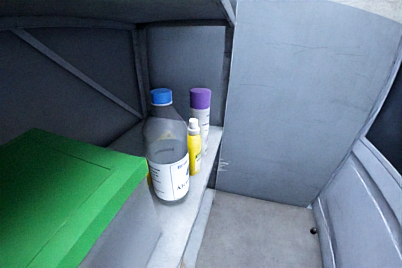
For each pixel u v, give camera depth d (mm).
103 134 513
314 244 706
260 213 894
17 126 247
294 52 507
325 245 642
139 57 593
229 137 792
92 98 439
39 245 80
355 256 435
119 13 342
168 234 279
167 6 313
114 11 316
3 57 189
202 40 577
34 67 256
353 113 544
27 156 162
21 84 239
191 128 354
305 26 448
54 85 314
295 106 613
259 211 906
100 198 123
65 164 156
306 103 592
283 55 524
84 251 97
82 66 378
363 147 563
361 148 575
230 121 741
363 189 513
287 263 639
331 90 532
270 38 506
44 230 91
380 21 341
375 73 437
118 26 442
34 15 209
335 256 550
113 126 555
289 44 497
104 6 265
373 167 481
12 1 123
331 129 612
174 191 300
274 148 751
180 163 269
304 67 523
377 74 435
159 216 311
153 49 648
